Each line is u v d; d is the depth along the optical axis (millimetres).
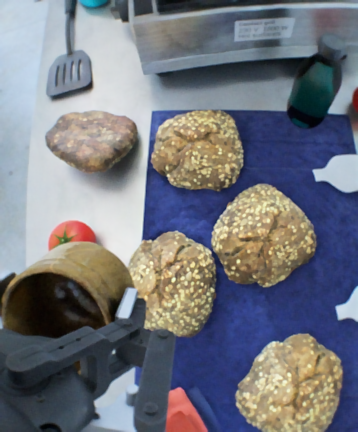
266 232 330
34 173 428
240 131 418
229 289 359
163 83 457
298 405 276
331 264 358
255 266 339
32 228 403
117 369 144
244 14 347
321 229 371
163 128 398
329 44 287
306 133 412
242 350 337
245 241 337
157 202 396
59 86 461
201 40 383
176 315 321
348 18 356
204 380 330
